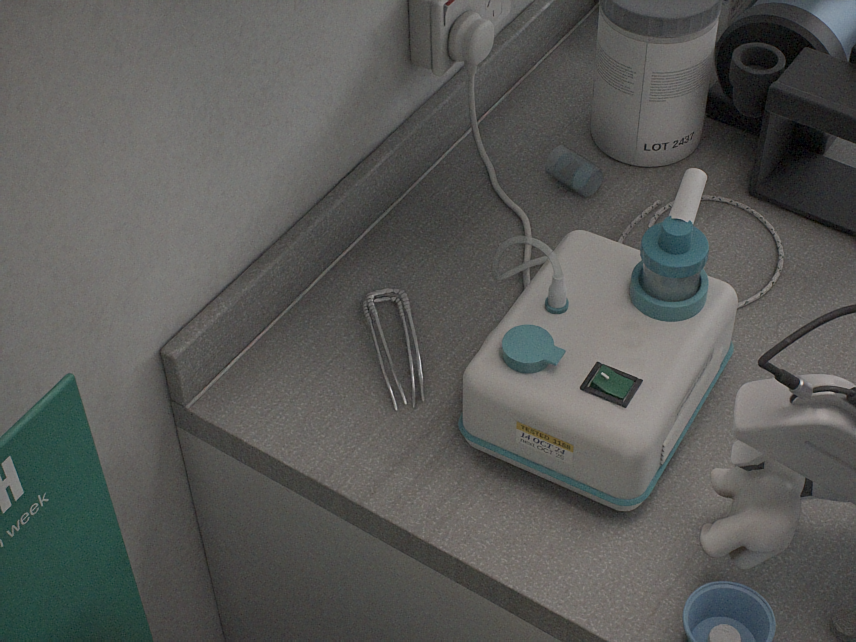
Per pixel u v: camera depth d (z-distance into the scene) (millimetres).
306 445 1141
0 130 891
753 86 1269
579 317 1100
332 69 1183
